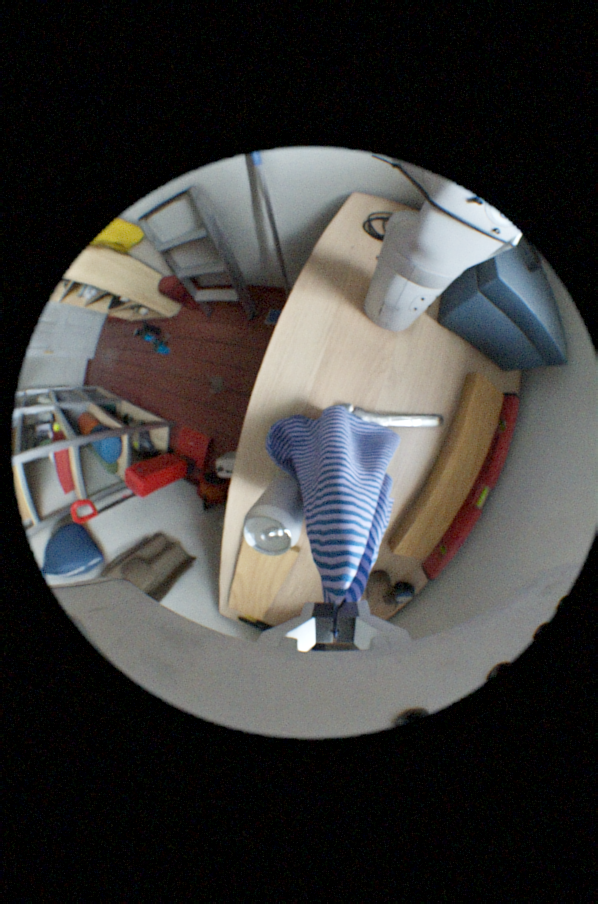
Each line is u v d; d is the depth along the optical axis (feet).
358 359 0.937
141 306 3.173
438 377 0.899
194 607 1.530
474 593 0.669
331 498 0.430
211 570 2.304
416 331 0.863
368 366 0.938
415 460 1.002
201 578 2.065
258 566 1.197
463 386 0.880
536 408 0.644
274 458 0.916
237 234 1.482
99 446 2.142
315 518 0.447
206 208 0.690
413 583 1.182
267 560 1.173
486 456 0.899
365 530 0.372
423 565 1.110
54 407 1.386
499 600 0.430
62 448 1.070
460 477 0.867
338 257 0.805
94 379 4.573
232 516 1.196
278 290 3.339
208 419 4.209
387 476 0.748
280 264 1.898
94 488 2.127
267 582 1.229
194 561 2.305
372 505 0.451
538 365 0.447
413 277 0.399
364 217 0.667
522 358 0.532
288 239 1.633
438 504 0.909
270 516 0.589
